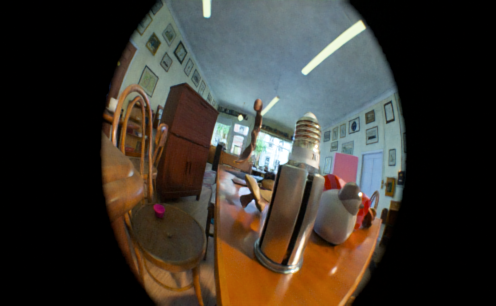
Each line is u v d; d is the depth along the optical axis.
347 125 3.581
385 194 1.173
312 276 0.057
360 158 2.623
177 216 0.473
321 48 1.941
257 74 4.028
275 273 0.062
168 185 1.150
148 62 1.499
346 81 2.302
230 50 3.132
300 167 0.080
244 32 2.365
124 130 0.176
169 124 1.115
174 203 1.312
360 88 2.069
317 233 0.131
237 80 4.765
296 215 0.069
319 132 0.084
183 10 1.432
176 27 1.847
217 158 5.370
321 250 0.095
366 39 0.745
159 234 0.286
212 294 0.450
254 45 2.753
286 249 0.067
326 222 0.114
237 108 7.850
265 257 0.072
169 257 0.230
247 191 0.298
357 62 1.485
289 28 1.875
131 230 0.152
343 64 1.898
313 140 0.081
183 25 1.977
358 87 2.108
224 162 1.199
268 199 0.264
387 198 1.085
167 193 1.134
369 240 0.089
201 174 1.794
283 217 0.073
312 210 0.069
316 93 3.645
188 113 1.301
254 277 0.056
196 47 3.044
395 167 0.936
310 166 0.077
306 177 0.070
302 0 1.055
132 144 1.684
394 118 0.963
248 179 0.169
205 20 1.972
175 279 0.395
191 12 1.594
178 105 1.111
